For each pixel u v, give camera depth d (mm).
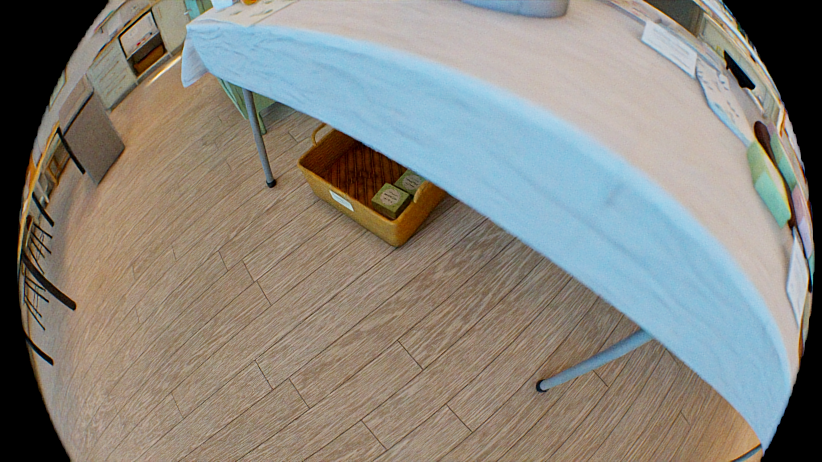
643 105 217
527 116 219
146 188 1188
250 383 808
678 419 673
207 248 1008
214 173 1168
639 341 409
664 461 617
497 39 256
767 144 192
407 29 268
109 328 870
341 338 864
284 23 309
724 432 585
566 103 210
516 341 841
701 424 639
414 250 971
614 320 845
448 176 351
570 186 242
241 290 934
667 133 202
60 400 623
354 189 1035
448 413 769
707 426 627
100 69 1278
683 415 675
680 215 173
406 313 889
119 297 933
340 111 387
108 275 983
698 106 232
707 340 217
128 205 1155
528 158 253
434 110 282
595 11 335
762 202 173
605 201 225
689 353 251
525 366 810
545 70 232
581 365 577
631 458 651
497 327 861
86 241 1092
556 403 759
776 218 160
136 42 1510
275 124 1267
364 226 991
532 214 303
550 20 290
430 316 883
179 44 2001
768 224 161
